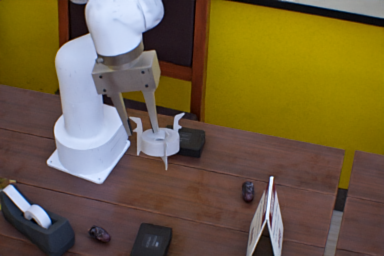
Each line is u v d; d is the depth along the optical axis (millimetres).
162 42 2201
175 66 2237
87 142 1648
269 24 2238
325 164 1713
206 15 2116
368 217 1608
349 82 2292
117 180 1680
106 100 2313
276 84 2368
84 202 1637
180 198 1645
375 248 1552
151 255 1511
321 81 2316
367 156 1729
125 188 1664
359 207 1627
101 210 1622
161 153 1431
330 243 2536
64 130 1668
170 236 1554
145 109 2286
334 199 1643
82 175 1682
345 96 2328
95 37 1323
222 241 1567
